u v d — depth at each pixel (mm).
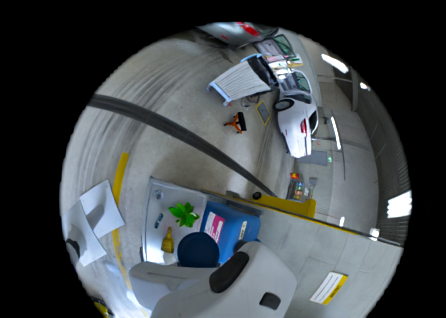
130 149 485
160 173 786
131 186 581
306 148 2230
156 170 748
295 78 1068
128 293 381
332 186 3581
